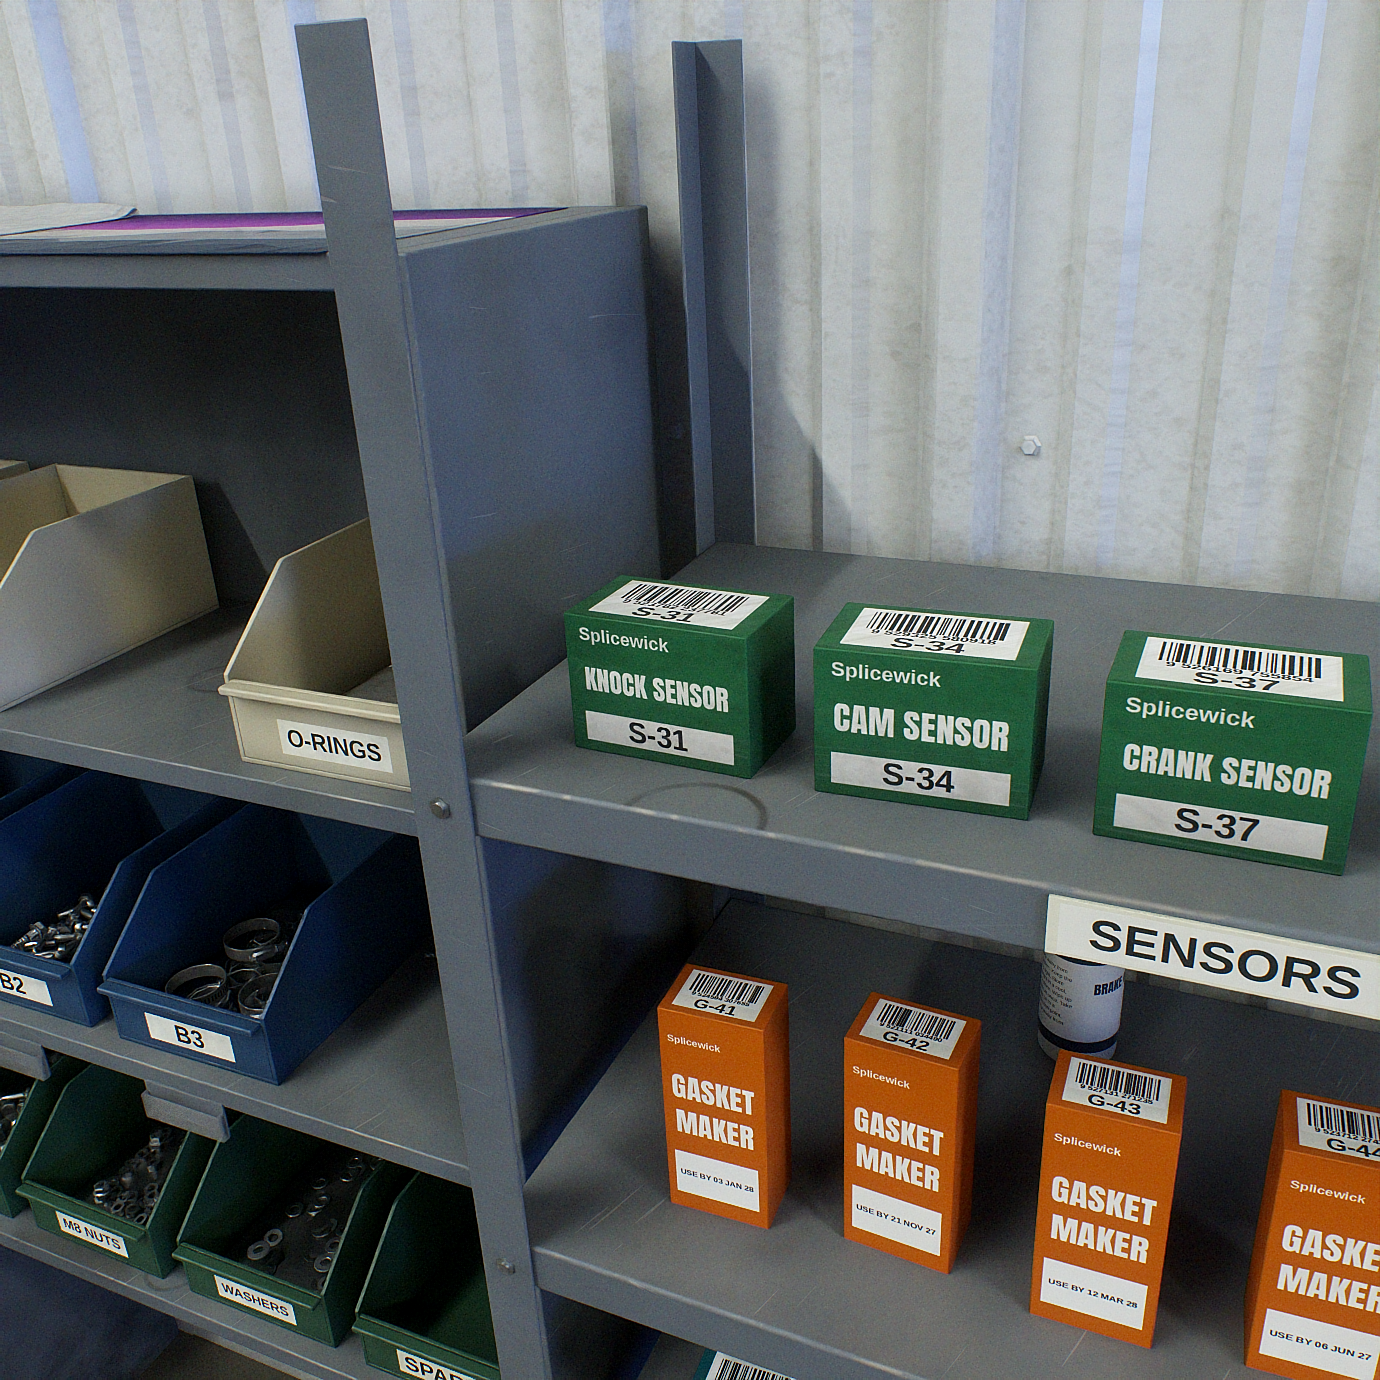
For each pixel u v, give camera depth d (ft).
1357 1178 2.021
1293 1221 2.094
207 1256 3.890
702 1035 2.429
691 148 2.826
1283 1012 3.135
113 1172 4.458
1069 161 2.659
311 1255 4.091
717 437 3.119
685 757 2.119
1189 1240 2.499
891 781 1.977
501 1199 2.516
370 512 1.980
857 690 1.936
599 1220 2.613
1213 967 1.704
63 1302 5.392
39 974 3.599
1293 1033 3.023
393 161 3.268
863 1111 2.389
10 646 3.280
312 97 1.741
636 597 2.163
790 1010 3.186
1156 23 2.497
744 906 3.607
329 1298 3.752
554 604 2.815
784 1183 2.640
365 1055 3.507
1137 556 2.917
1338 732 1.676
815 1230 2.564
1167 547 2.882
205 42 3.356
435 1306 3.917
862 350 2.981
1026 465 2.939
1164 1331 2.320
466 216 2.872
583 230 2.725
